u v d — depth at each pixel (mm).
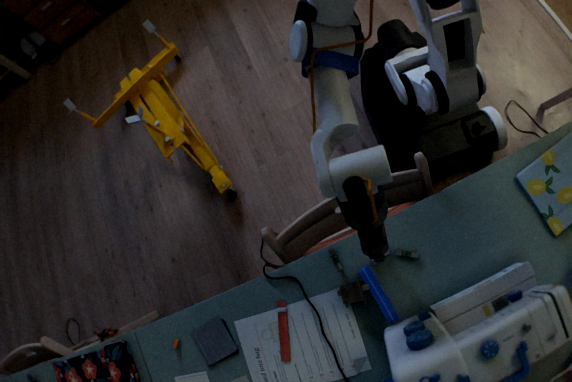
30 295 1998
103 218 1953
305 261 885
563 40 1529
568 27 1534
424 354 529
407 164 1397
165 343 925
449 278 794
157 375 911
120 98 1445
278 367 842
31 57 2349
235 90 1911
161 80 2060
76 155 2115
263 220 1717
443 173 1561
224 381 865
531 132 1489
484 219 802
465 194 825
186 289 1736
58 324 1893
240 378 857
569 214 739
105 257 1895
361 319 823
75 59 2341
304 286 872
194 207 1820
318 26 614
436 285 798
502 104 1554
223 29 2031
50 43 2393
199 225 1792
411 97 1348
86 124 2149
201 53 2029
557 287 494
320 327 840
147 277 1803
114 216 1935
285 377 832
